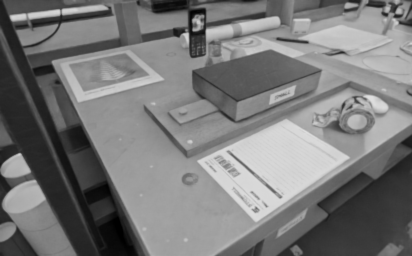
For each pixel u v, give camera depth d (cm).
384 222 137.7
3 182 100.0
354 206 145.8
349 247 126.7
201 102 53.9
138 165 42.7
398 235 131.7
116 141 47.7
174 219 34.6
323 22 111.8
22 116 27.5
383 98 58.6
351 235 131.7
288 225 42.3
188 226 33.8
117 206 110.7
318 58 74.6
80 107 57.0
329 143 47.2
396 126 51.3
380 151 49.3
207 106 52.7
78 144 109.4
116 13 88.6
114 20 114.4
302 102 55.7
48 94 247.7
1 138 194.3
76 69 72.3
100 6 124.4
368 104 47.7
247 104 47.7
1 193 153.1
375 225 136.2
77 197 103.3
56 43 90.3
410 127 53.1
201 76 53.6
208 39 88.7
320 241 129.2
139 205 36.4
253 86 50.0
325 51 84.2
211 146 45.9
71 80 66.8
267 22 99.7
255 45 86.1
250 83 51.0
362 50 83.6
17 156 63.7
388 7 126.9
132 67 73.4
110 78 67.6
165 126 48.3
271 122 52.5
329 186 42.3
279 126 51.3
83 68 72.6
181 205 36.4
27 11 69.2
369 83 62.1
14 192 55.4
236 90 48.7
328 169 41.9
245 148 46.0
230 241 32.1
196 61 77.6
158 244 31.8
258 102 49.3
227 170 41.7
